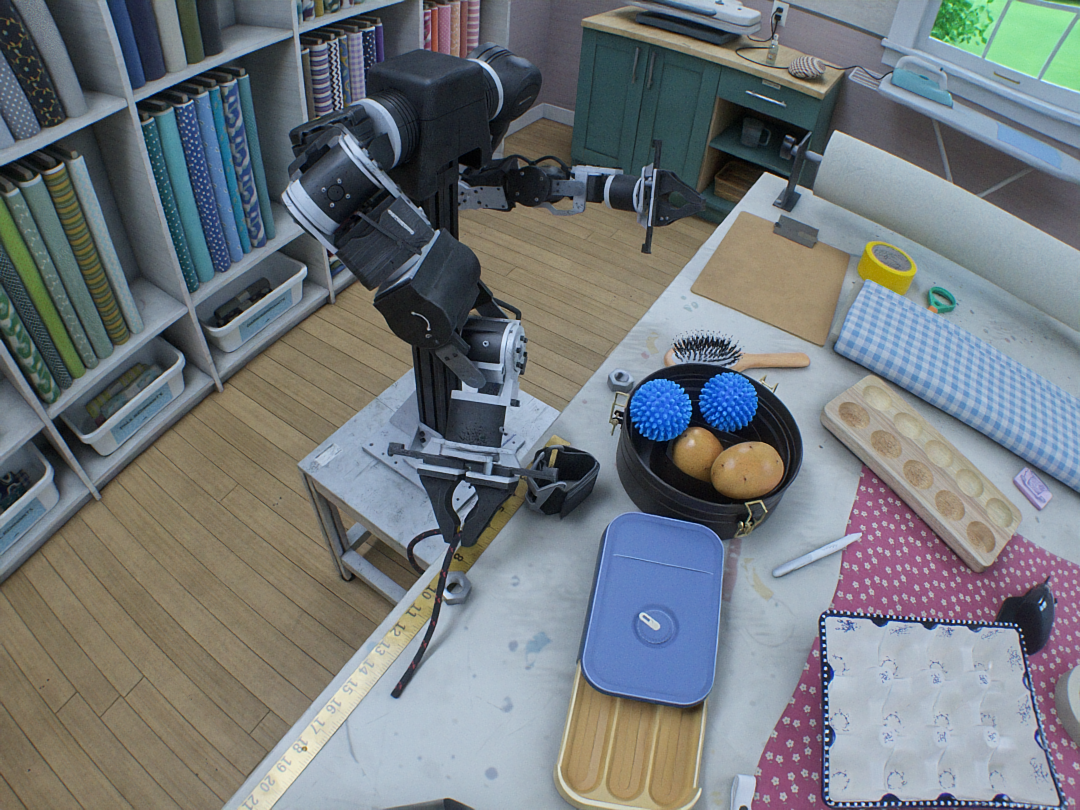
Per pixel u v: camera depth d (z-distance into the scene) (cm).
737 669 62.2
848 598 67.9
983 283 116.2
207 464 181.4
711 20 228.6
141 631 144.7
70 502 159.2
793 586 68.8
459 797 52.4
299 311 218.1
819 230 120.3
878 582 69.4
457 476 63.4
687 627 60.2
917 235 109.2
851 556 71.6
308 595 157.8
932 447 81.2
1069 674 58.7
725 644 64.0
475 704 58.5
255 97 181.2
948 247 106.2
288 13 151.3
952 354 91.0
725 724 58.3
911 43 220.8
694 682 56.6
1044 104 202.9
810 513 75.5
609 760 54.5
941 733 52.3
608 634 59.4
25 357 131.6
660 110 259.6
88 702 129.6
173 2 121.9
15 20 98.7
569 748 55.4
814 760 55.6
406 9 193.7
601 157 290.4
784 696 60.3
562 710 58.7
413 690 58.9
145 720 129.6
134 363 190.3
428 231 55.2
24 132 108.4
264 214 188.1
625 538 66.4
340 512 175.0
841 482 79.0
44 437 169.9
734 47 239.7
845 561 71.2
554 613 65.4
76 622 142.9
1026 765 51.5
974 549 69.0
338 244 54.4
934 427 82.4
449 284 58.5
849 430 80.8
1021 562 71.5
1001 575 70.2
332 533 143.1
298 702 139.1
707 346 87.3
